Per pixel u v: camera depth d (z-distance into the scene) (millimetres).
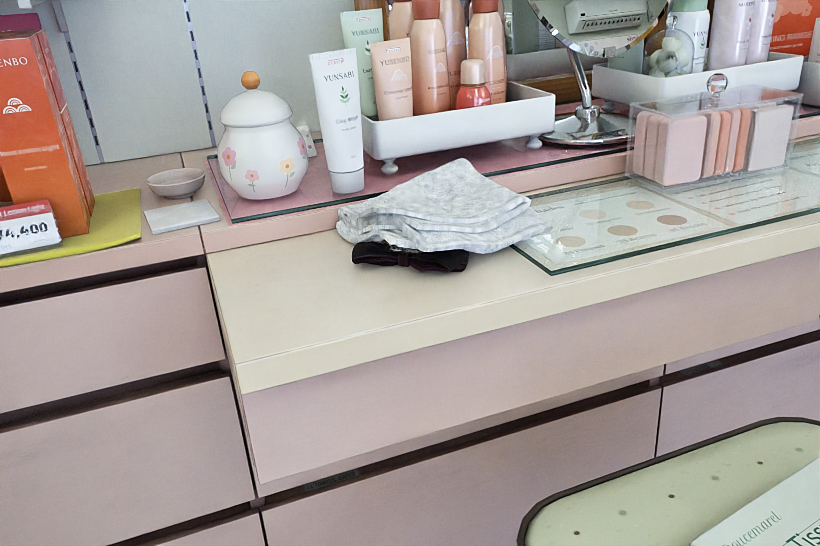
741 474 753
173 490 811
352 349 535
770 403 1164
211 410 788
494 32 821
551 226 655
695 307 692
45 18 877
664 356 704
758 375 1123
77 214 693
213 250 700
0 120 638
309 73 1030
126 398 752
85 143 948
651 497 731
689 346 711
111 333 711
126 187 851
